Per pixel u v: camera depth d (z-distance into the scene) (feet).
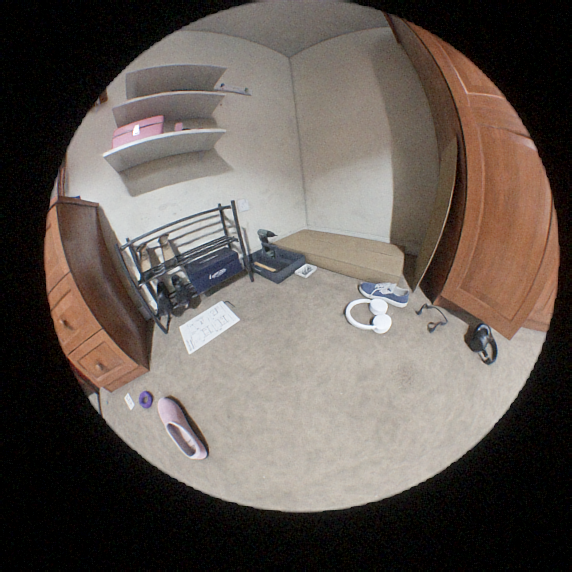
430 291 1.929
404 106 1.651
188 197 2.161
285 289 2.582
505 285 0.484
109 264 0.937
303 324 1.844
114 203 0.940
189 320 1.870
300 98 3.037
